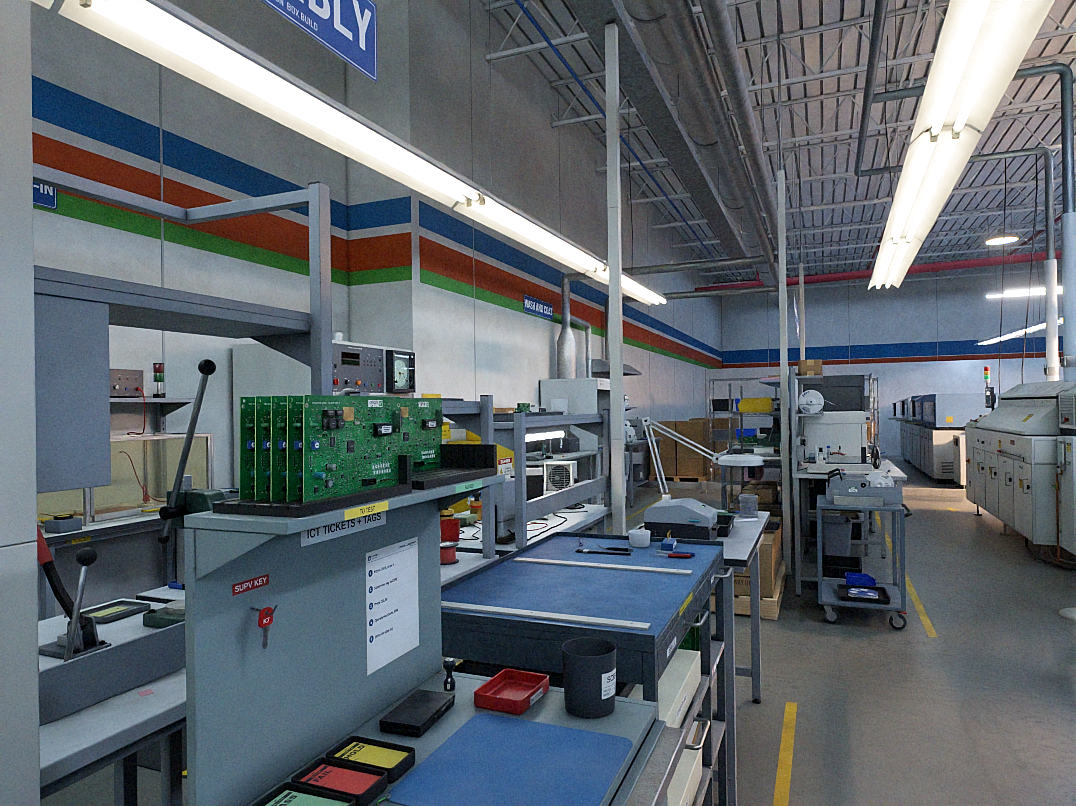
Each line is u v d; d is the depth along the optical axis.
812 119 10.022
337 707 1.023
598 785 0.893
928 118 3.298
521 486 2.504
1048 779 2.560
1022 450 6.178
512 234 5.239
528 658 1.385
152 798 2.522
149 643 1.163
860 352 21.581
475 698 1.134
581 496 3.126
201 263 4.572
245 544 0.768
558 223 8.962
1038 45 8.026
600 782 0.900
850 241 17.455
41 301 1.043
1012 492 6.531
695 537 2.462
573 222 9.506
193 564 0.795
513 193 7.663
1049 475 5.856
